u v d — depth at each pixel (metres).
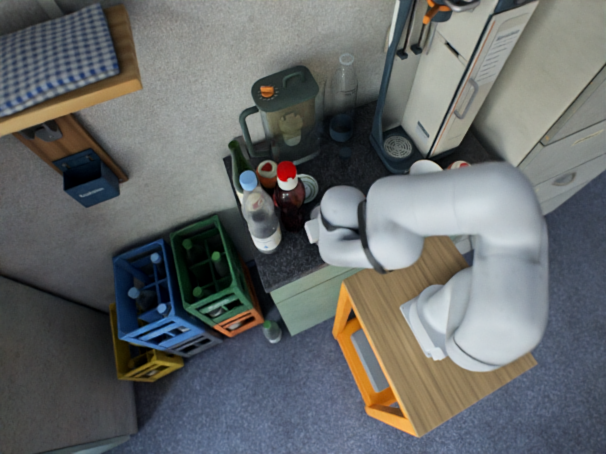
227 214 1.302
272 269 0.829
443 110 0.784
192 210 1.187
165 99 0.791
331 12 0.788
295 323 1.326
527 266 0.352
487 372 0.729
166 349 1.325
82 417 1.153
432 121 0.840
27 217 0.904
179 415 1.474
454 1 0.571
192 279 1.415
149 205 1.071
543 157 0.909
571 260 1.706
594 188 1.898
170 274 1.148
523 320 0.333
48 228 0.969
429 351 0.752
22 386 0.962
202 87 0.806
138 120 0.806
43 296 1.171
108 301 1.468
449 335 0.524
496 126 0.960
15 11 0.549
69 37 0.509
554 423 1.380
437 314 0.668
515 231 0.348
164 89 0.769
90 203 0.847
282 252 0.849
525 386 1.450
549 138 0.814
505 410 1.412
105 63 0.480
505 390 1.447
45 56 0.489
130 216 1.075
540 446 1.347
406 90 0.873
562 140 0.858
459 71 0.691
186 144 0.930
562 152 0.946
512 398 1.432
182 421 1.462
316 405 1.462
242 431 1.431
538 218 0.348
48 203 0.895
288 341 1.597
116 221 1.067
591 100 0.718
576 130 0.840
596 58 0.658
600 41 0.642
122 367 1.325
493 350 0.378
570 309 1.592
